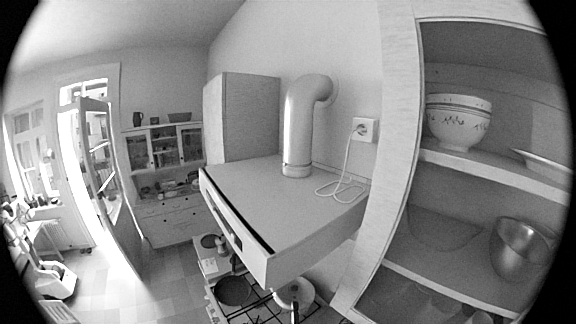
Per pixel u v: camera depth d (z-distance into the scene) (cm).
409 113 17.2
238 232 35.4
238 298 76.1
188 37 163.7
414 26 13.1
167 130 206.8
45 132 70.6
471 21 6.9
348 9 47.4
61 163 97.8
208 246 116.7
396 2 13.5
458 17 8.1
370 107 52.3
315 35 63.6
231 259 105.8
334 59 59.5
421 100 15.8
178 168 215.1
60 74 70.5
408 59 15.5
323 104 68.4
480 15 5.4
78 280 65.6
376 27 42.0
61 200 105.4
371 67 48.3
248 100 80.7
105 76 127.5
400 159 19.2
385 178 21.3
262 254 27.1
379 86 47.9
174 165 204.4
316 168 74.3
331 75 62.0
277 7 78.9
